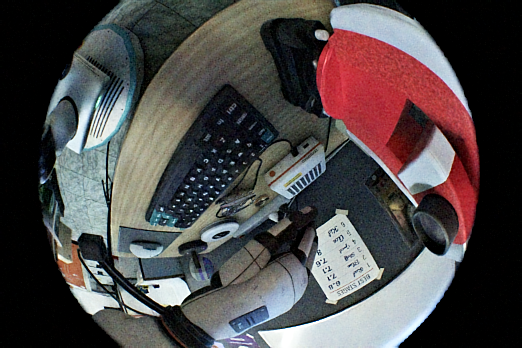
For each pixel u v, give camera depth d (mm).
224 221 396
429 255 128
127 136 110
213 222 390
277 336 313
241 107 150
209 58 103
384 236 291
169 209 212
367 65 51
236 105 142
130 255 297
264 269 110
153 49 352
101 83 129
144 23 183
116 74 216
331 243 386
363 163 396
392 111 61
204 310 71
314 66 92
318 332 248
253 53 118
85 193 518
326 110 115
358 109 100
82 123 138
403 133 84
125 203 168
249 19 81
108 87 223
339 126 302
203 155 173
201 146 164
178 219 249
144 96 95
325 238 402
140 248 252
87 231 668
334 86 93
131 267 681
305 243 142
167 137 146
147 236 267
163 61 442
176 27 320
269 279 100
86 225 632
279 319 364
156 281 573
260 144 201
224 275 104
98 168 547
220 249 631
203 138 153
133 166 140
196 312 68
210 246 577
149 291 1199
